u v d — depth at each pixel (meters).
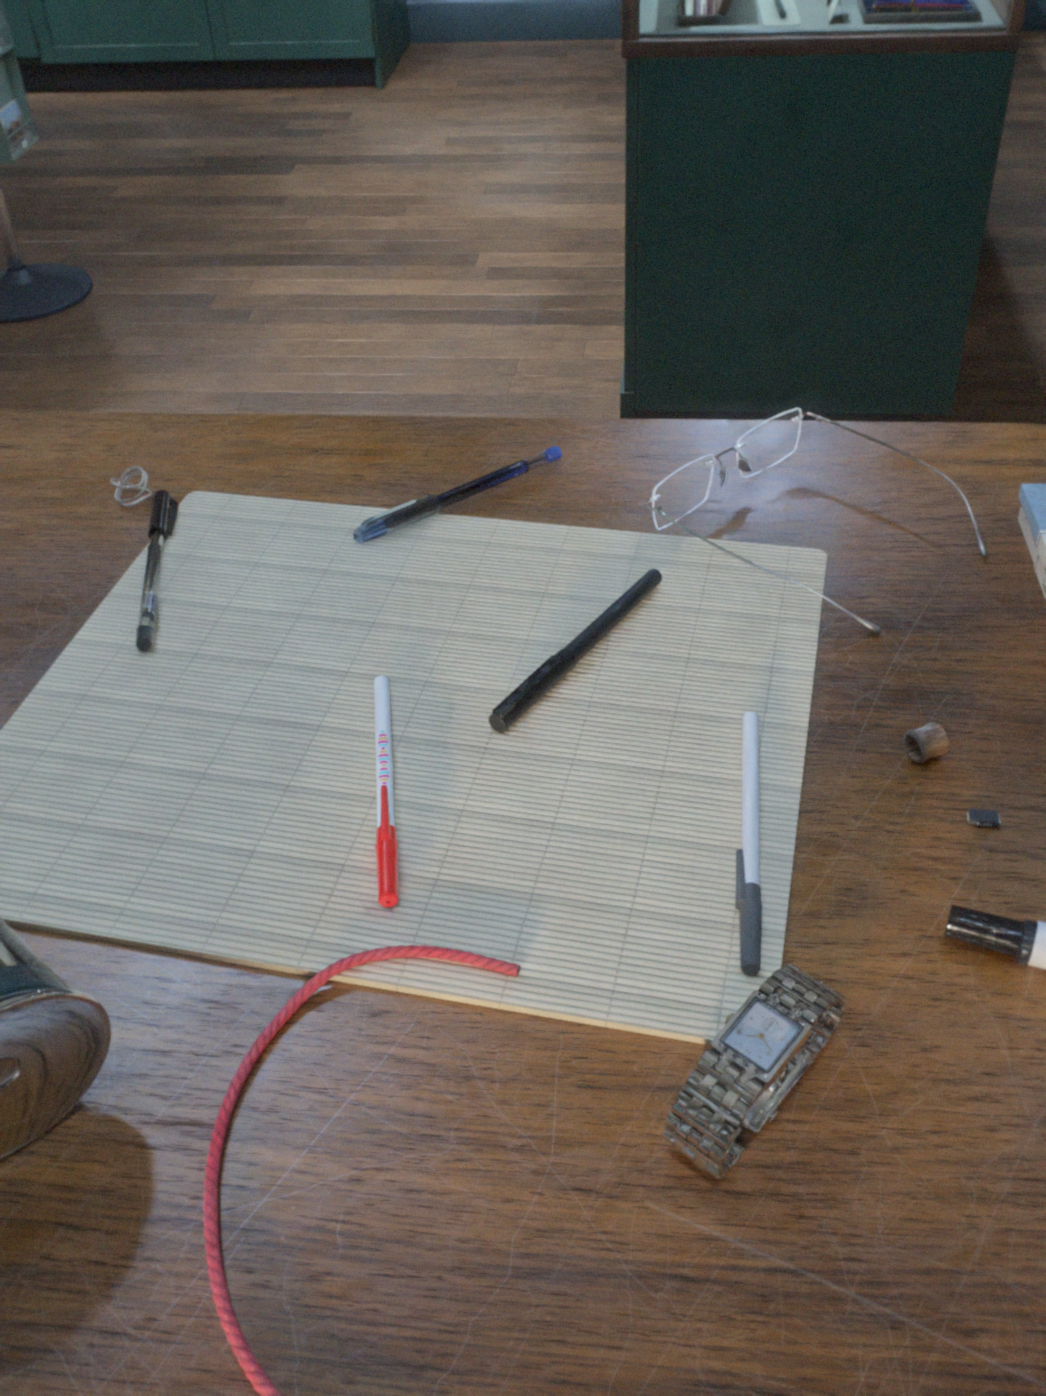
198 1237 0.442
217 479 0.816
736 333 2.431
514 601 0.700
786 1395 0.396
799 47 2.110
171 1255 0.438
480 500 0.784
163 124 4.347
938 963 0.514
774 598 0.691
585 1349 0.409
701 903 0.537
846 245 2.305
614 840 0.566
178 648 0.682
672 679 0.645
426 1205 0.447
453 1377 0.404
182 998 0.517
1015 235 3.341
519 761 0.606
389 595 0.709
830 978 0.511
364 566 0.731
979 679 0.641
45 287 3.286
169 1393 0.404
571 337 3.014
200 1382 0.406
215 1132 0.466
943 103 2.140
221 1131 0.467
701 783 0.590
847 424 0.832
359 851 0.567
